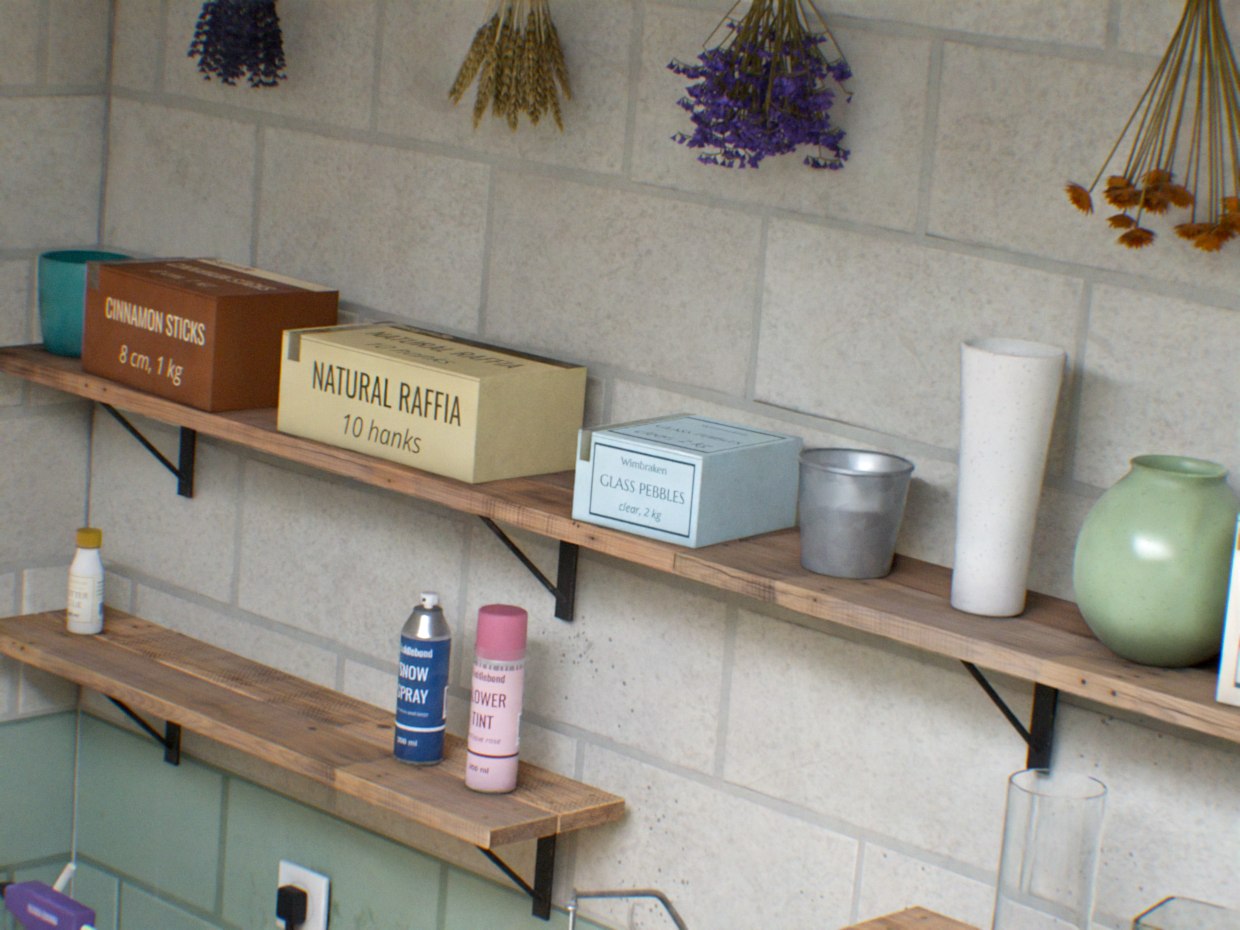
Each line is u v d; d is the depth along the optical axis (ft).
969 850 10.173
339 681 12.296
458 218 11.589
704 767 10.965
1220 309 9.322
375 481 10.916
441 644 11.232
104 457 13.225
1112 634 8.934
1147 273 9.493
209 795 12.935
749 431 10.417
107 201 13.058
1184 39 8.939
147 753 13.205
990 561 9.378
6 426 12.956
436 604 11.859
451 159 11.588
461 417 10.700
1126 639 8.908
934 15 9.967
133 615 13.190
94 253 12.676
